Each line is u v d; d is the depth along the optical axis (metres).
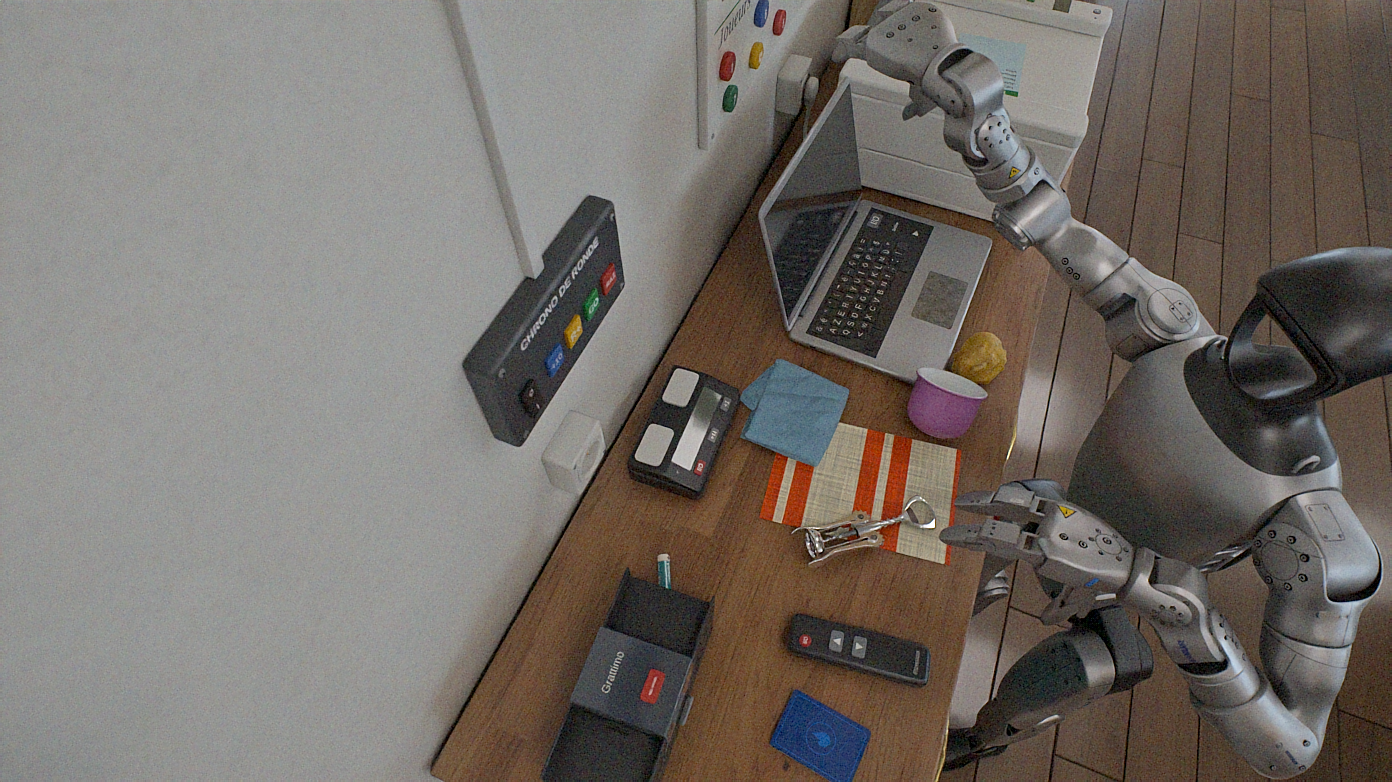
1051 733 1.621
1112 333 0.865
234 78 0.350
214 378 0.393
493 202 0.579
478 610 0.793
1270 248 2.427
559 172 0.658
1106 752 1.599
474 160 0.540
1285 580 0.696
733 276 1.167
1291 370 0.705
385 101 0.442
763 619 0.866
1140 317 0.821
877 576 0.893
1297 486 0.705
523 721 0.807
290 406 0.449
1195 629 0.696
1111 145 2.724
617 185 0.778
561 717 0.809
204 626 0.441
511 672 0.836
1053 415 2.077
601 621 0.867
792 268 1.046
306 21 0.376
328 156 0.416
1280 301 0.618
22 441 0.314
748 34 0.966
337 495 0.516
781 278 1.020
